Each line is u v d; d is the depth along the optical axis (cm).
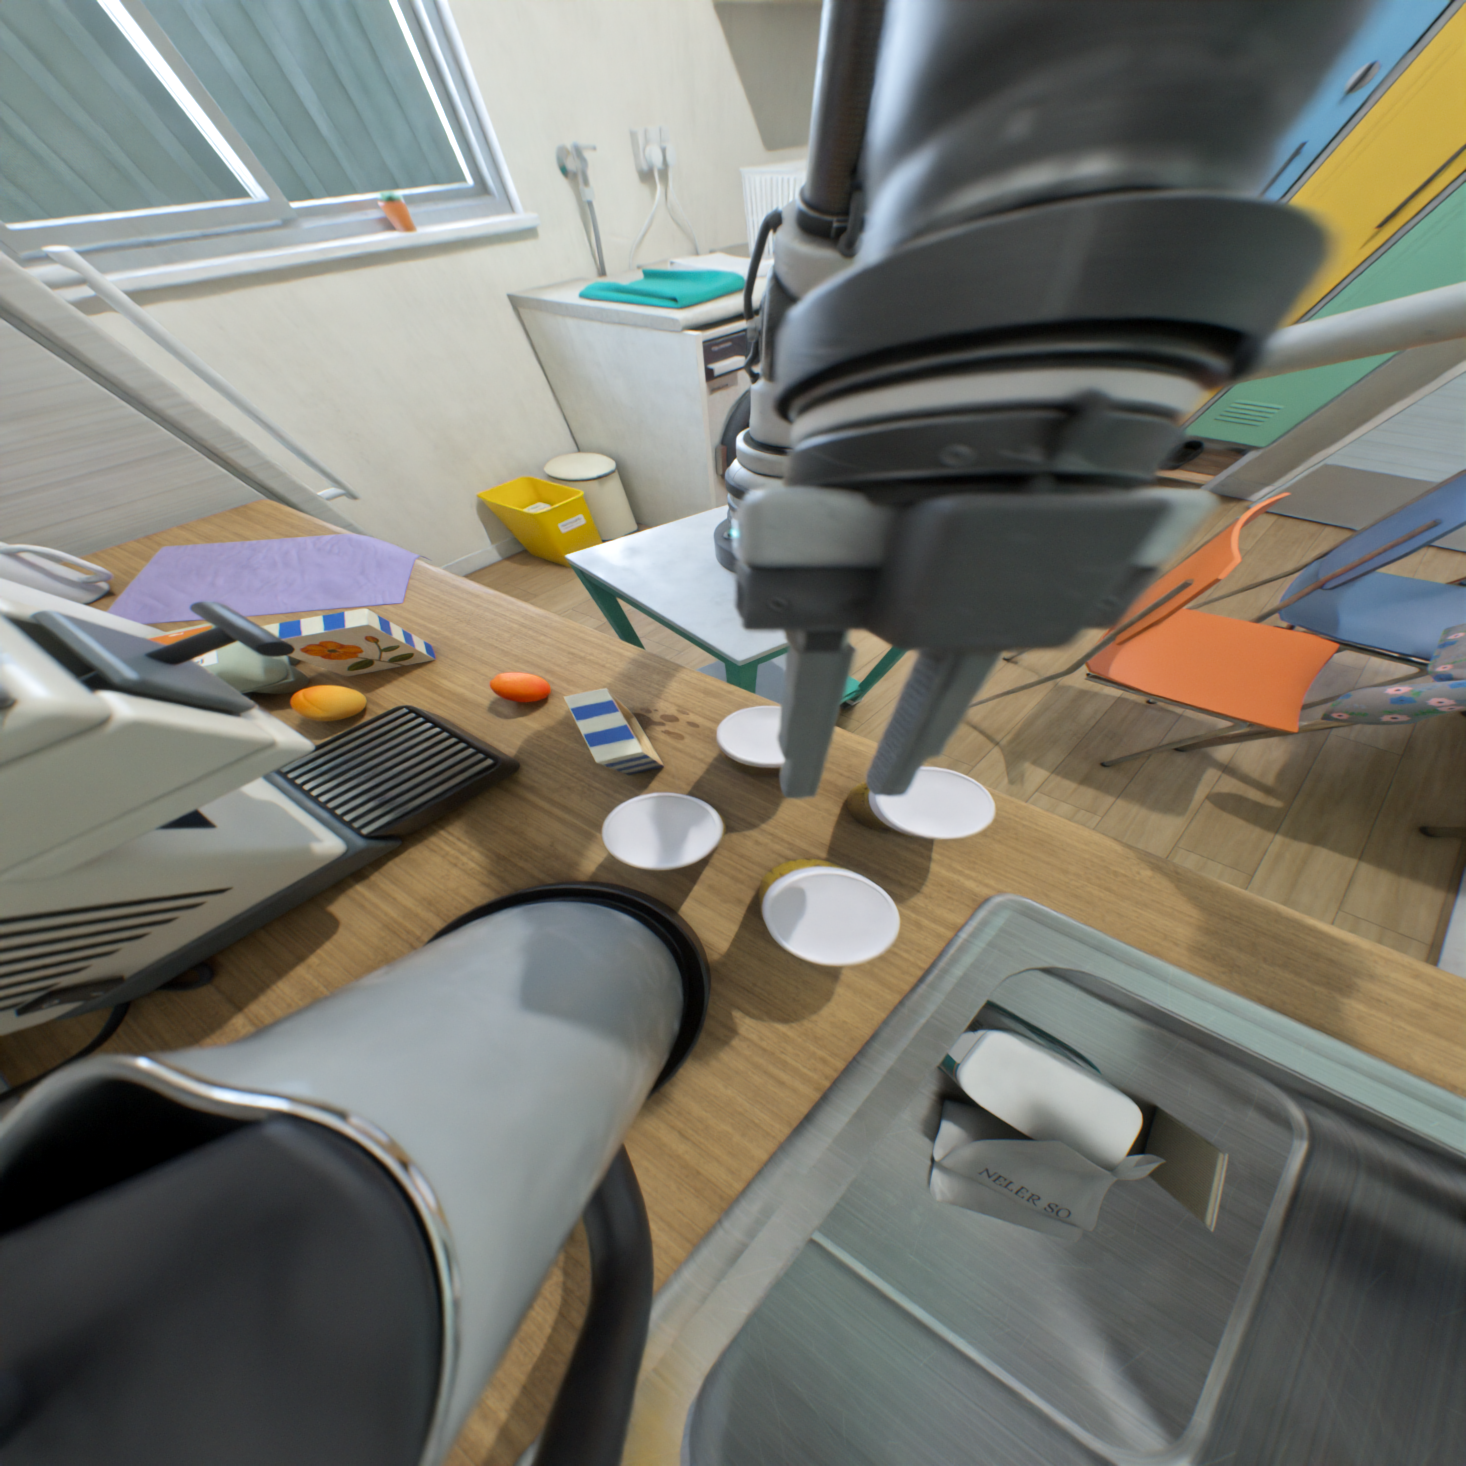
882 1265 30.2
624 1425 12.0
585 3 88.5
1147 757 123.9
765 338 27.9
